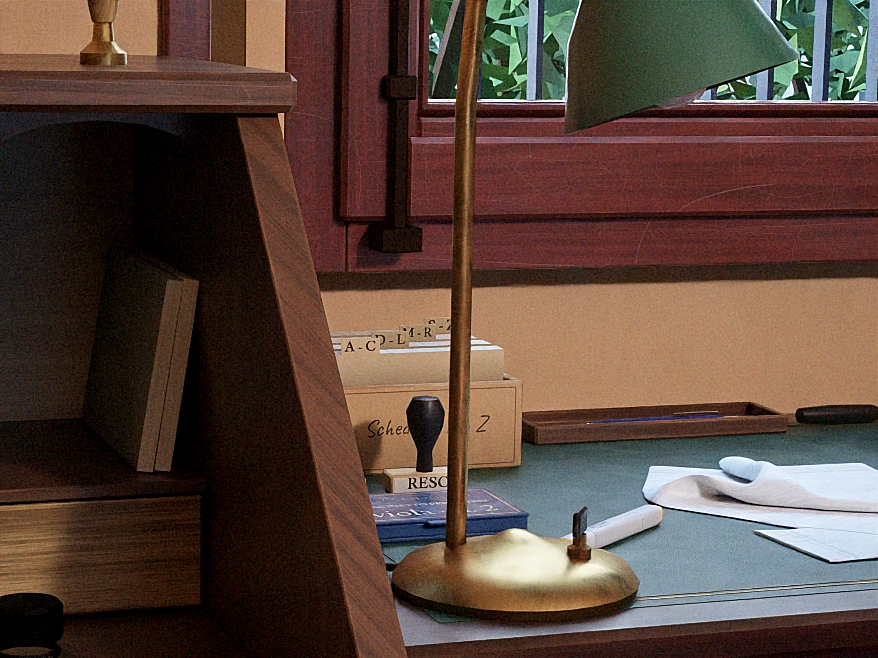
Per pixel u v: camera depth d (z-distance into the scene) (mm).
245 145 1125
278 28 1664
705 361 1879
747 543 1395
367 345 1572
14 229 1346
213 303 1189
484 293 1803
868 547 1382
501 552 1255
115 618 1203
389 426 1567
